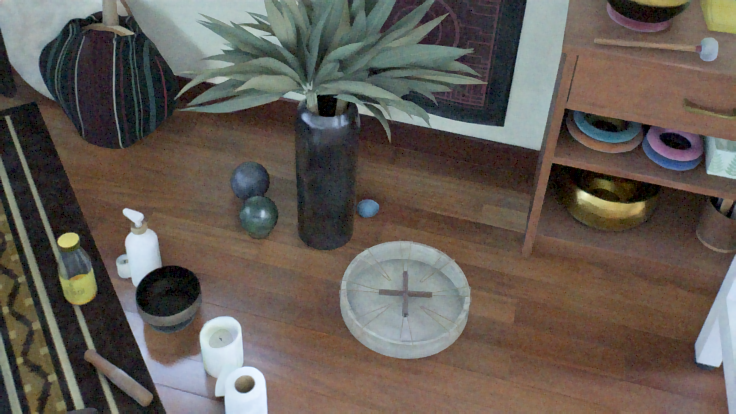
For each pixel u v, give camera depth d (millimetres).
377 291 1930
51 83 2238
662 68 1631
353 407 1684
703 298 1966
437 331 1846
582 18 1746
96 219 2071
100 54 2142
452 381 1746
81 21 2224
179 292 1865
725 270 1930
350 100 1756
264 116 2422
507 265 2019
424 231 2098
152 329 1812
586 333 1865
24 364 1716
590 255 2025
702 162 1859
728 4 1789
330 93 1787
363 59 1667
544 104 2155
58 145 2292
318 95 1903
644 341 1856
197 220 2087
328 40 1699
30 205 2088
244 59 1815
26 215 2059
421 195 2205
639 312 1922
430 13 2068
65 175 2186
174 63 2416
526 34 2050
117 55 2152
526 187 2252
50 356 1735
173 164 2253
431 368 1769
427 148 2328
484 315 1891
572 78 1729
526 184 2262
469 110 2204
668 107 1691
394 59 1753
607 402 1724
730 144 1806
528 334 1854
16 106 2412
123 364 1728
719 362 1777
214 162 2268
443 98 2205
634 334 1870
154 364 1741
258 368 1746
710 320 1745
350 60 1687
